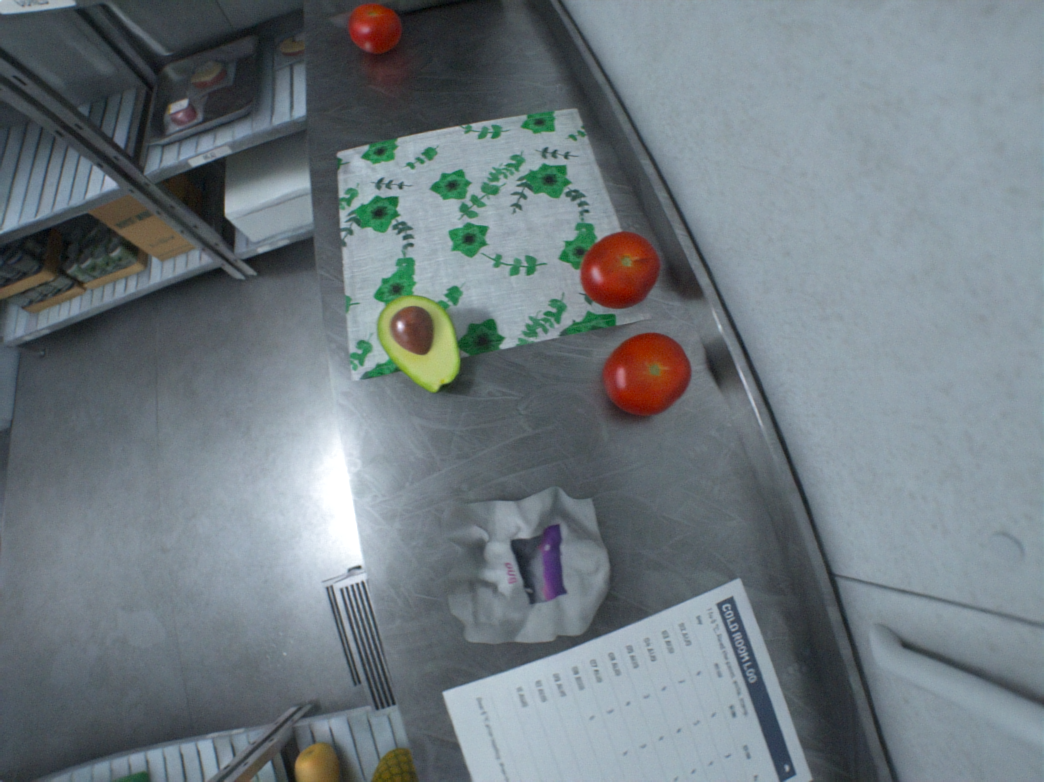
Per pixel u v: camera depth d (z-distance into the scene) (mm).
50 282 1105
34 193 849
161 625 1067
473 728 320
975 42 136
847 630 319
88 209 871
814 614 327
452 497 377
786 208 282
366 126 503
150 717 991
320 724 881
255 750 787
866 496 275
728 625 343
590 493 379
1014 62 128
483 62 538
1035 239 138
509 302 430
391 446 390
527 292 433
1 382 1226
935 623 227
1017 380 158
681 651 338
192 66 940
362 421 396
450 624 347
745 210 327
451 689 330
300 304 1360
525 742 317
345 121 506
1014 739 189
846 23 184
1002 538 177
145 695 1007
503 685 330
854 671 293
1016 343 155
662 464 386
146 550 1128
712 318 385
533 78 528
